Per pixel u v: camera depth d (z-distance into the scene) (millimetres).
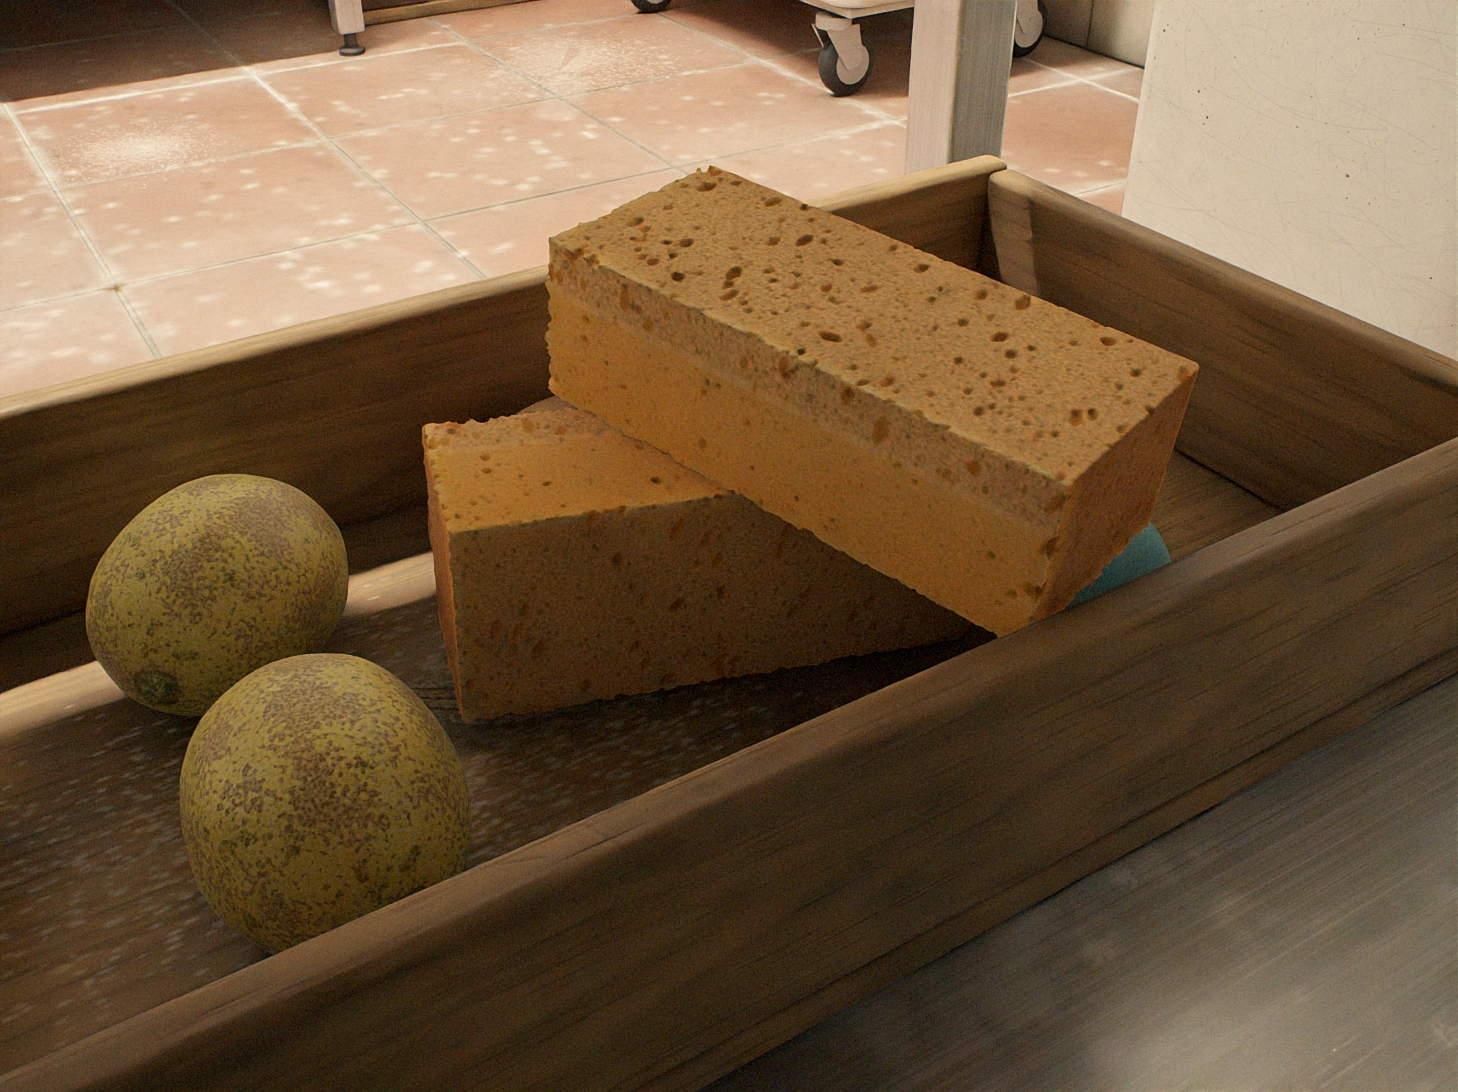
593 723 474
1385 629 462
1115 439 369
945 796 369
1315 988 401
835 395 387
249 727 369
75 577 517
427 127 1702
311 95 1808
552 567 430
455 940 295
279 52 1969
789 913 356
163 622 431
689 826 319
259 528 452
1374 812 457
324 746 361
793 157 1607
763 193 468
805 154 1614
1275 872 436
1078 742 392
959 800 374
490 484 430
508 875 306
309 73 1887
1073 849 421
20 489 491
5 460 483
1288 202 958
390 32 2049
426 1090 313
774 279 424
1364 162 900
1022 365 394
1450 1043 386
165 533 443
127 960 395
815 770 334
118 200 1513
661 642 464
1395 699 493
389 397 550
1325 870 437
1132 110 1731
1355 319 529
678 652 470
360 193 1525
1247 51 950
